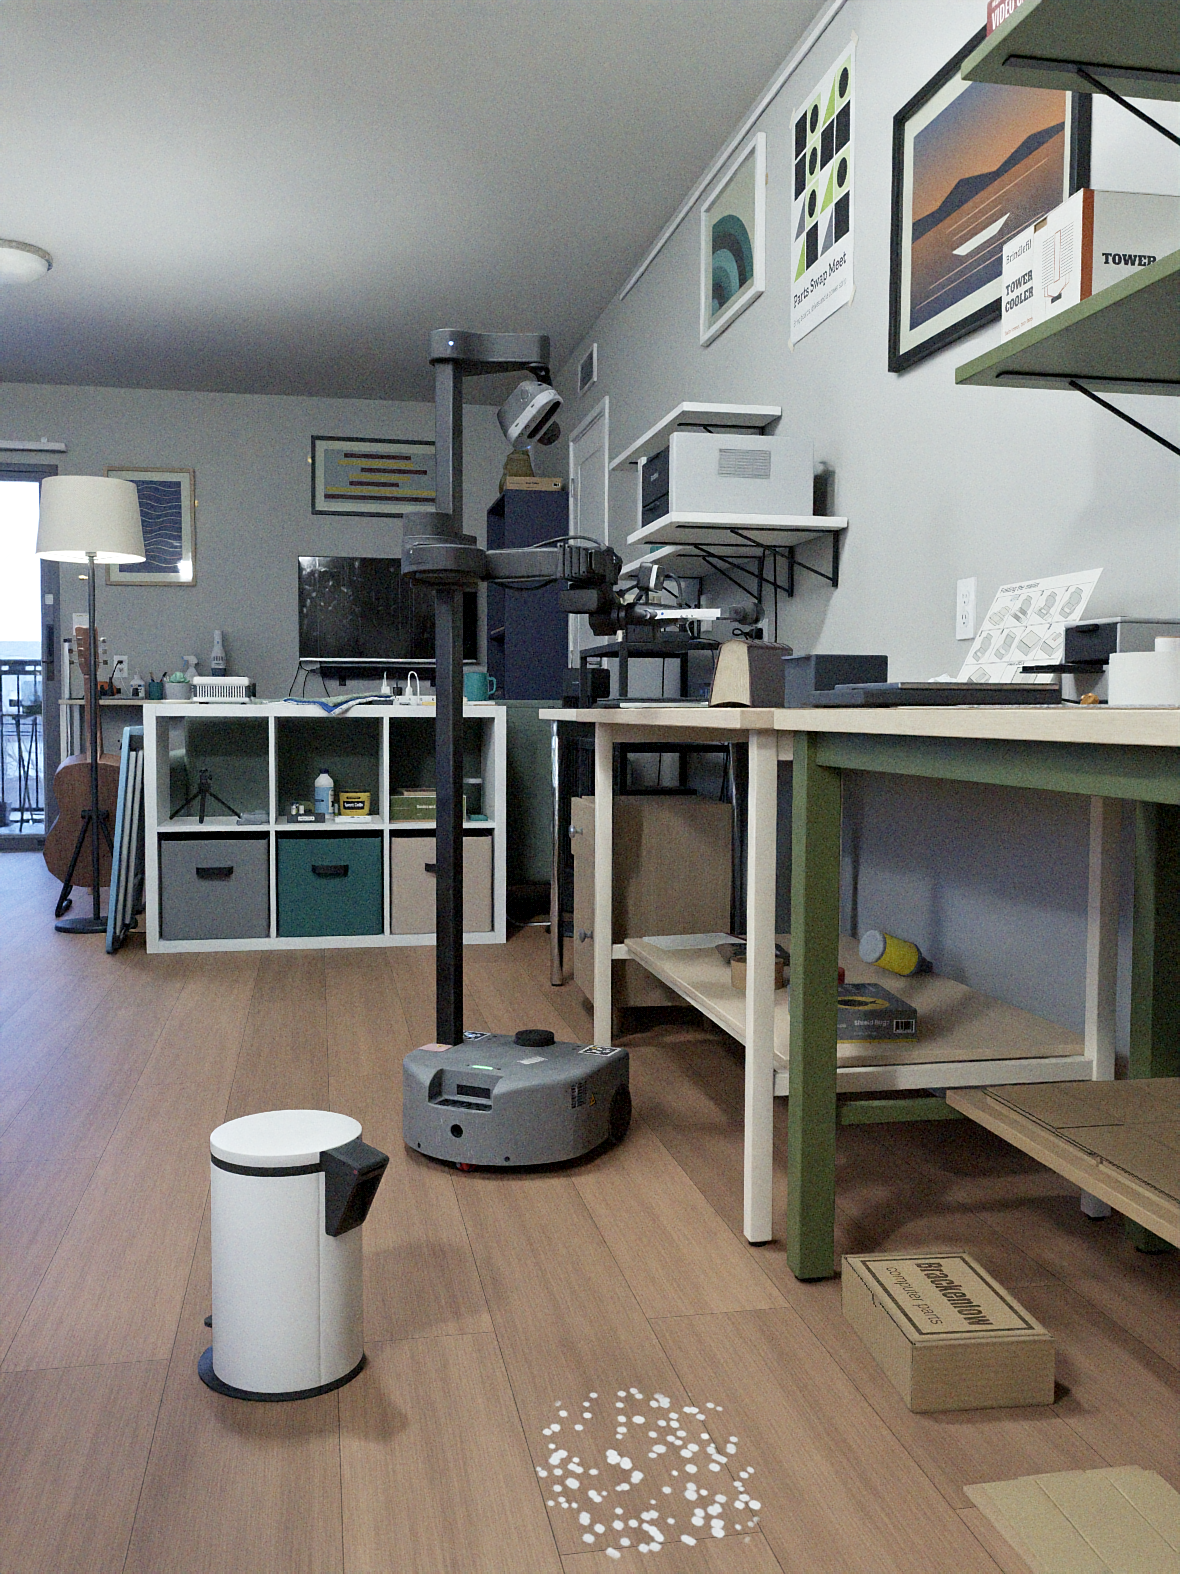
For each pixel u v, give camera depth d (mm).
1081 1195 2063
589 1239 1965
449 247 5004
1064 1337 1663
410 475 7525
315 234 4873
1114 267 1652
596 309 5768
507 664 6529
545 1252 1917
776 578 3640
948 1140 2426
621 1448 1408
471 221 4736
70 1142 2393
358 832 4710
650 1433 1437
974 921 2554
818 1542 1250
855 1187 2185
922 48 2748
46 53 3535
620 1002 3181
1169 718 981
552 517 6531
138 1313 1718
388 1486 1338
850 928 3150
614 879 3163
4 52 3531
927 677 2744
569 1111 2234
